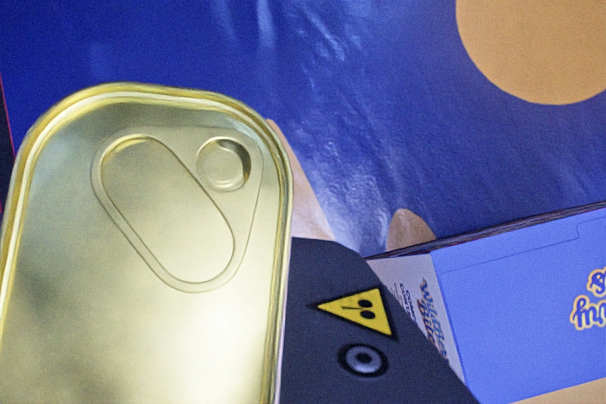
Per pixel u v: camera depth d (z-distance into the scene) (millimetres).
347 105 418
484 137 419
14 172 114
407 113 419
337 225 408
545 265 208
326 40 422
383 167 414
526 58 427
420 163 415
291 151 413
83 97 120
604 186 419
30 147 117
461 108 421
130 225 116
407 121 418
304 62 420
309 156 413
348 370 88
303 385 84
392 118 418
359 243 408
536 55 427
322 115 416
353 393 84
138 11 418
